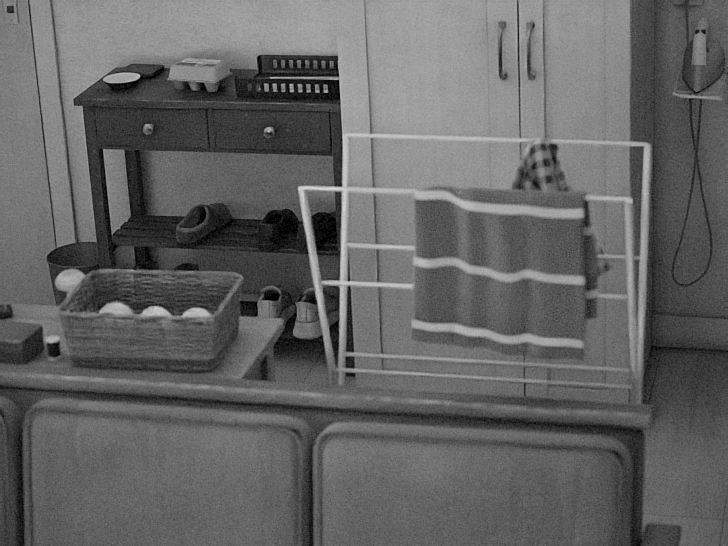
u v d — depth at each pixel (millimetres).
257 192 5444
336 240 5209
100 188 5194
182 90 5112
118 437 3209
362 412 3243
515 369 4798
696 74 4608
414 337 3276
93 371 3396
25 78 5496
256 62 5291
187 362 3472
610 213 4573
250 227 5345
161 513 3196
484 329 3254
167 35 5329
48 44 5419
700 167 5075
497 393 4837
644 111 4788
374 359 4890
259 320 3698
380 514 3093
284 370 5279
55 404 3258
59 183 5583
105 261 5278
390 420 3227
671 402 4956
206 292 3645
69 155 5555
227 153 5421
